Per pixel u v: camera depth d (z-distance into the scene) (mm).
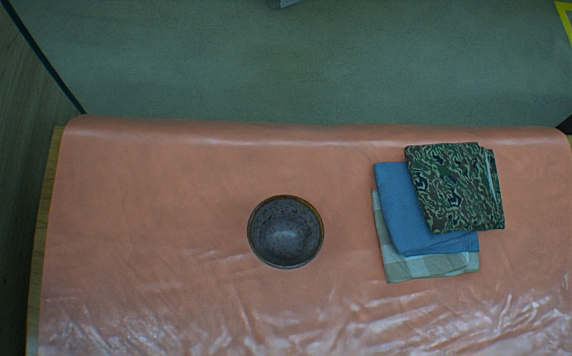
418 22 1768
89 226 455
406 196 558
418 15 1789
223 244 490
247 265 483
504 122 1595
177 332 417
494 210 575
